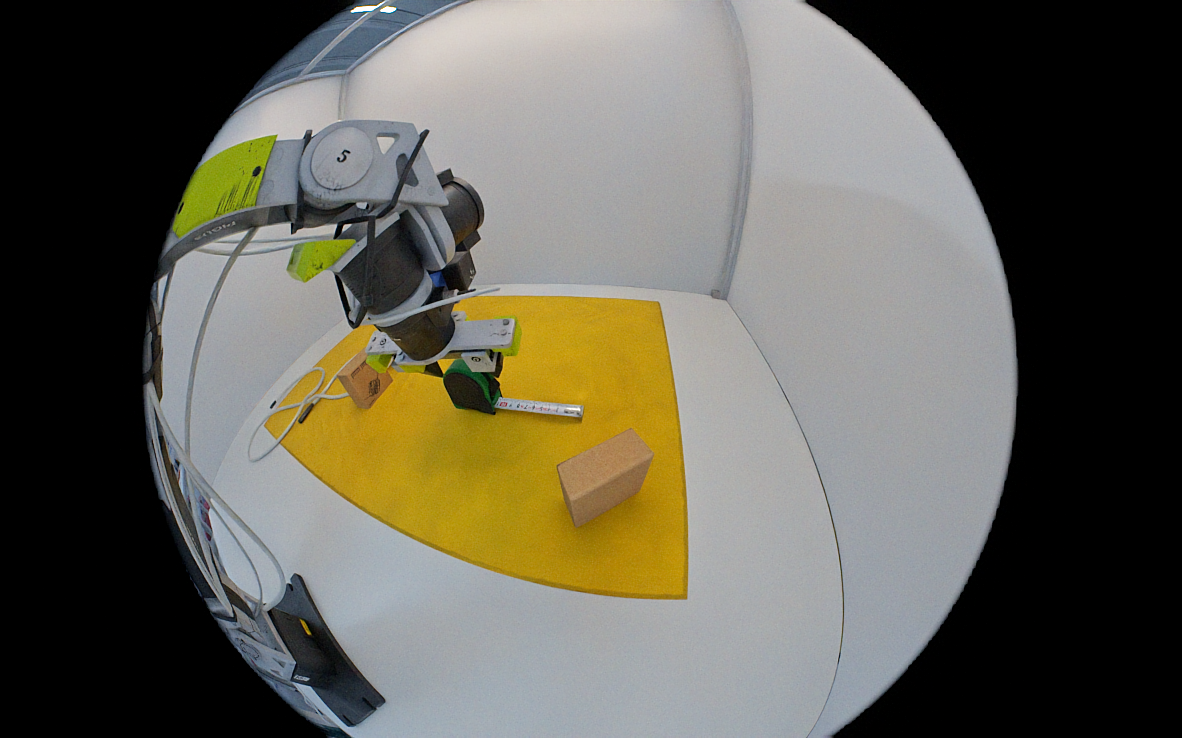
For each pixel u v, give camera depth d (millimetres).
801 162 195
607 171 444
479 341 199
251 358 290
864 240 133
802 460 230
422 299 155
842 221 159
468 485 234
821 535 157
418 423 296
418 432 285
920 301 73
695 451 259
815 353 247
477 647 118
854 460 158
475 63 254
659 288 608
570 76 293
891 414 115
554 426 293
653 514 210
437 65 236
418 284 149
